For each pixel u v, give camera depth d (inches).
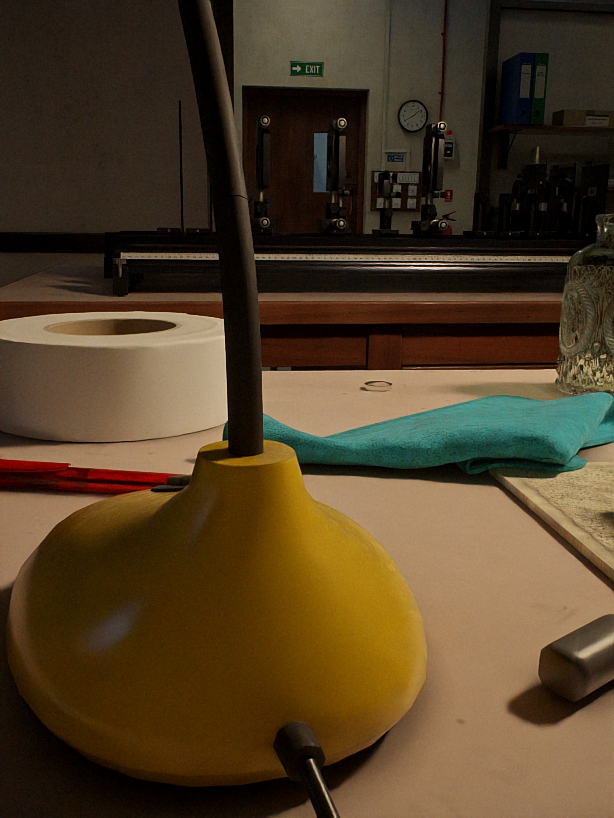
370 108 285.99
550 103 175.86
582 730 7.68
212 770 6.46
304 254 51.40
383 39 281.16
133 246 50.04
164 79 107.25
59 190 109.02
